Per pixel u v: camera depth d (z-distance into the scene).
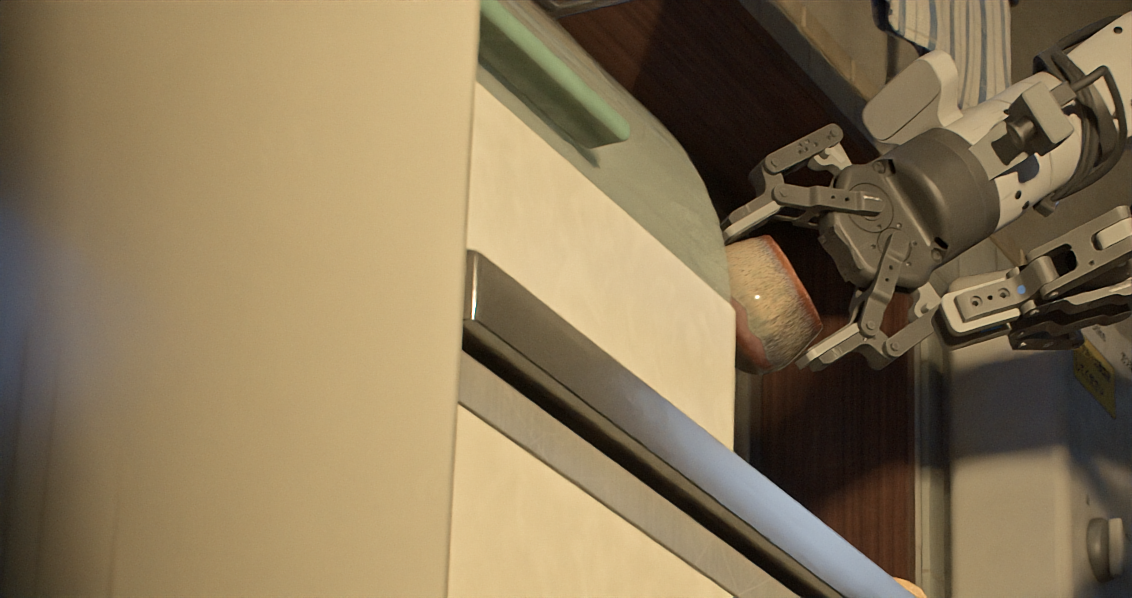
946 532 2.947
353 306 0.698
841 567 1.193
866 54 2.965
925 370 2.973
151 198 0.629
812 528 1.172
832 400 2.932
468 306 0.953
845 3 2.932
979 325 1.562
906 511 2.858
